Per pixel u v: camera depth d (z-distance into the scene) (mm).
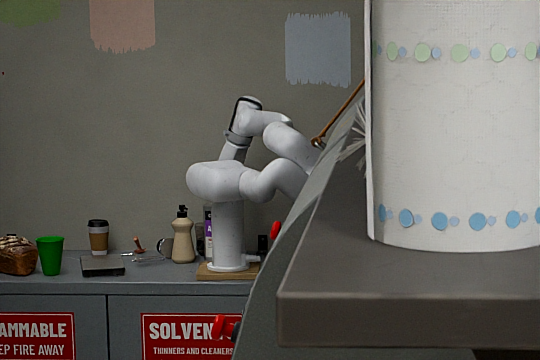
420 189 854
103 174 4603
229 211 4211
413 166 853
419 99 844
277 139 4073
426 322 756
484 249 854
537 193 865
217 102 4538
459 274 797
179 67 4522
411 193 857
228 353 4223
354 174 1155
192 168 4167
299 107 4528
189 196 4603
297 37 4484
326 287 768
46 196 4627
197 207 4609
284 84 4516
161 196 4608
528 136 852
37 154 4600
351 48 4483
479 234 852
